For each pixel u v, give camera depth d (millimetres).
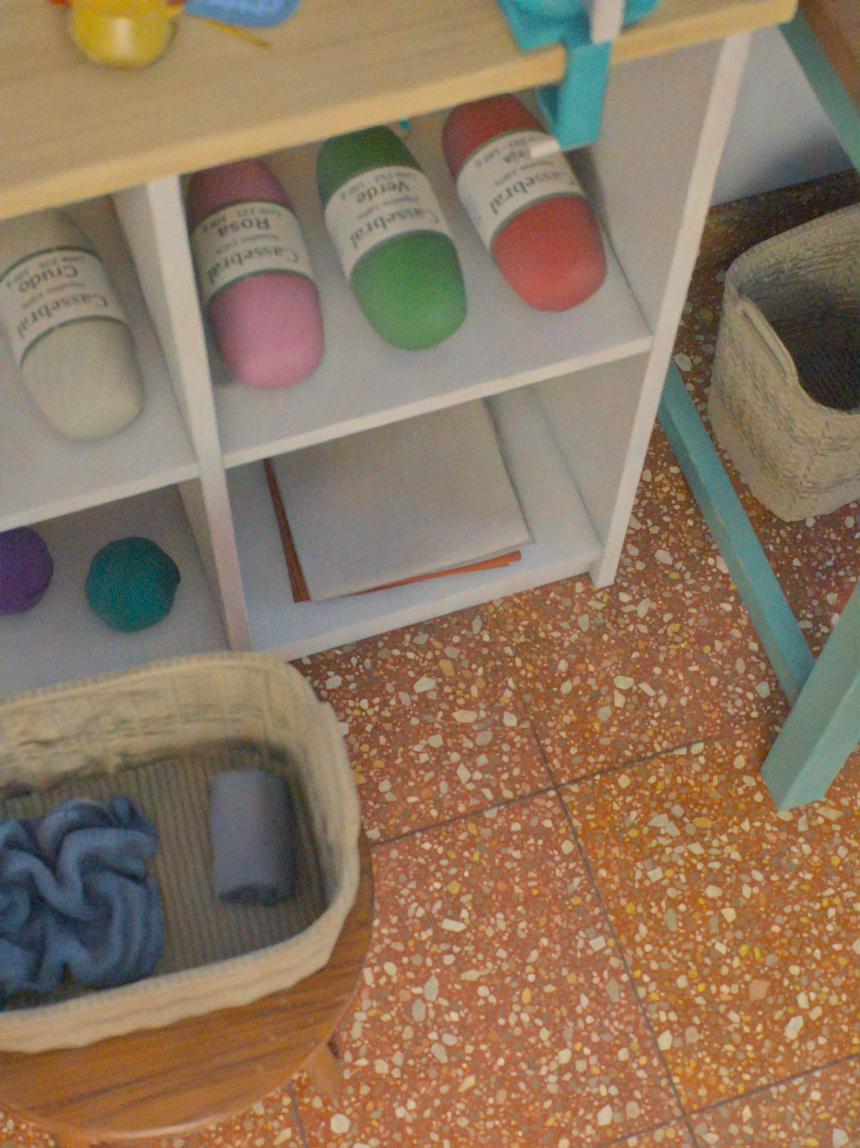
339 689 1687
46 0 1000
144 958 1261
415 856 1617
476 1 1007
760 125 1741
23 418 1316
